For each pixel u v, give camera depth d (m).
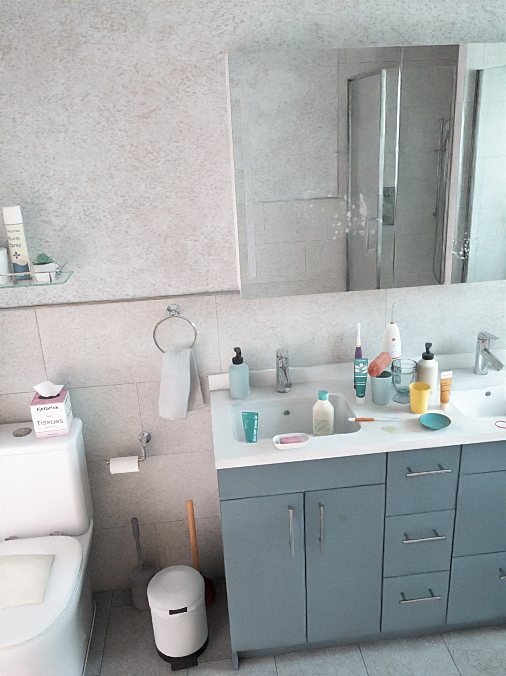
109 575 2.321
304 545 1.948
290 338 2.066
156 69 1.735
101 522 2.234
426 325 2.108
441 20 1.778
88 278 1.922
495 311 2.120
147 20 1.689
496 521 1.862
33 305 1.932
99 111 1.757
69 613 1.741
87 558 1.975
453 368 2.164
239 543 1.778
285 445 1.673
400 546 1.852
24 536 2.009
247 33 1.730
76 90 1.730
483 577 1.936
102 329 1.978
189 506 2.131
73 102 1.740
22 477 1.927
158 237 1.903
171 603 1.926
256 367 2.088
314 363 2.109
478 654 1.989
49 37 1.676
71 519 2.006
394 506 1.797
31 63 1.693
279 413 2.015
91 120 1.762
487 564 1.919
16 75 1.699
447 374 1.843
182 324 2.003
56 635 1.688
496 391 2.084
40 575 1.776
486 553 1.905
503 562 1.924
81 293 1.936
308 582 1.860
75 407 2.062
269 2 1.709
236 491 1.714
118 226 1.877
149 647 2.077
